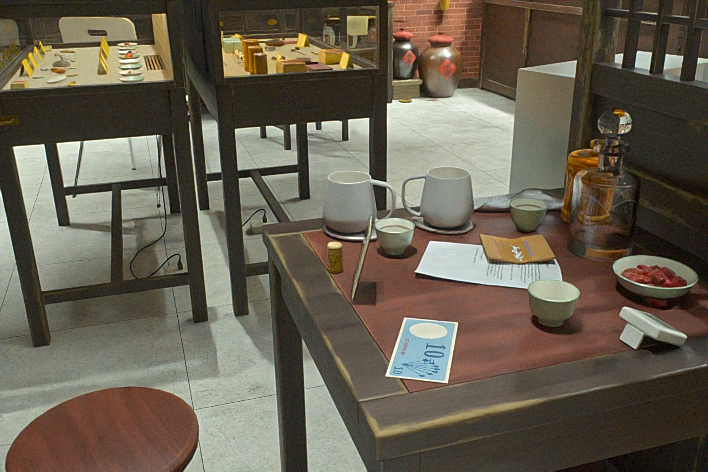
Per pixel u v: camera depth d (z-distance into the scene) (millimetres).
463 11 6200
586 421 810
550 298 927
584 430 814
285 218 2862
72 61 2675
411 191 3719
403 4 6019
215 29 2100
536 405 751
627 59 1356
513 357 833
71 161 4336
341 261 1053
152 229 3250
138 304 2556
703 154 1204
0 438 1855
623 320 913
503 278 1029
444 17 6167
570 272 1050
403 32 5886
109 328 2394
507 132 4895
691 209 1225
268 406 1972
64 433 1155
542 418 760
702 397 856
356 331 893
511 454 792
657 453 1416
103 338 2332
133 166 4130
